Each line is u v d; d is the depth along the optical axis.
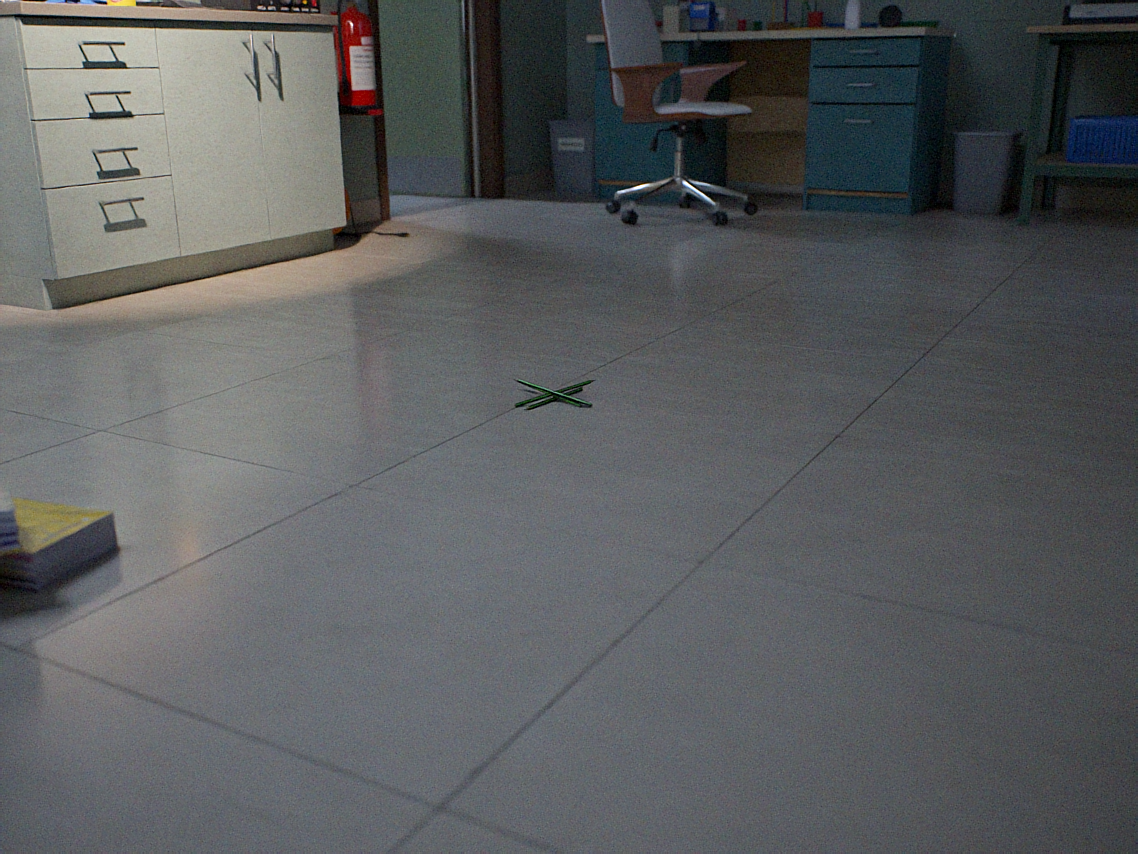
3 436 2.055
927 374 2.390
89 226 3.118
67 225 3.058
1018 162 5.045
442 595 1.419
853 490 1.750
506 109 5.581
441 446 1.974
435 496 1.745
